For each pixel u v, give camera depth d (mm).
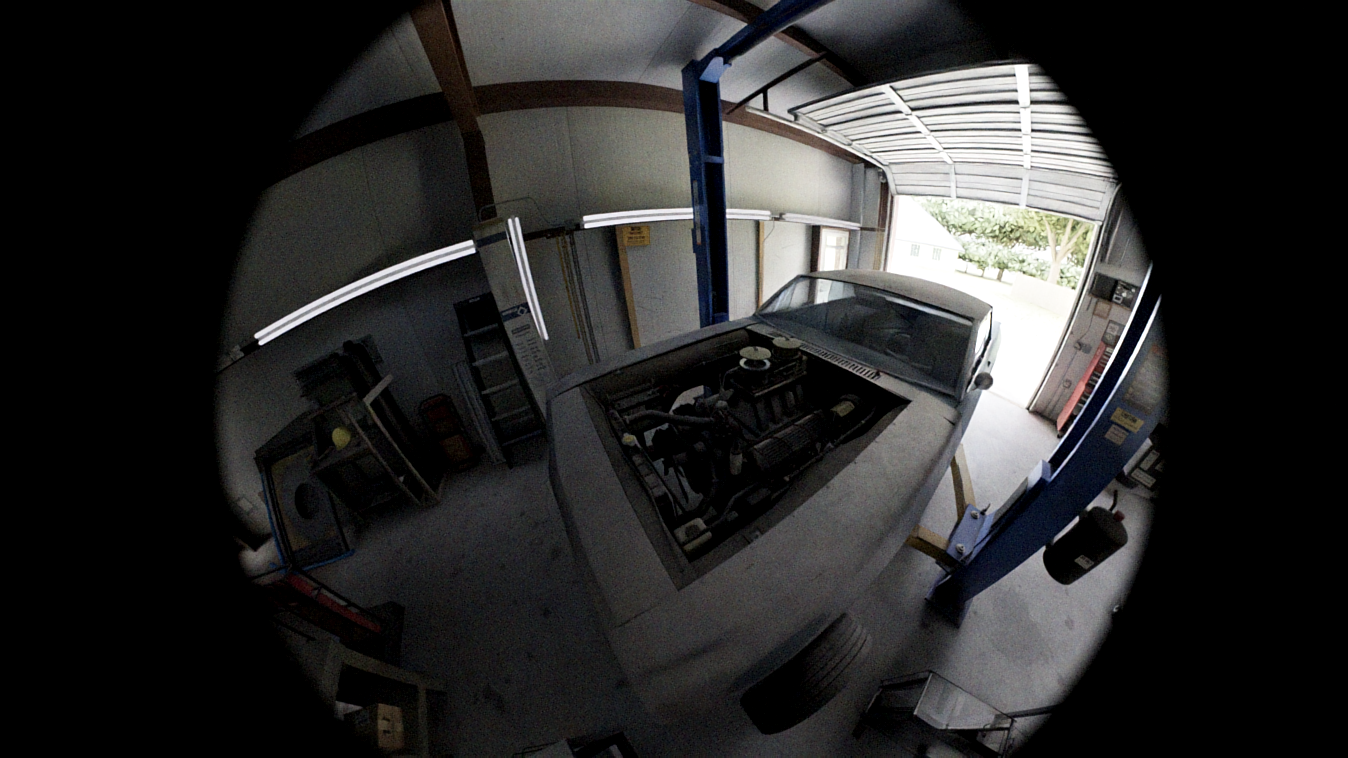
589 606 1460
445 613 1263
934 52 878
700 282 2650
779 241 3734
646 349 1816
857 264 4603
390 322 1748
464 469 2534
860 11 736
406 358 1959
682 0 822
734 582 585
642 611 561
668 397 1767
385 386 1758
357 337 1585
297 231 873
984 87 720
